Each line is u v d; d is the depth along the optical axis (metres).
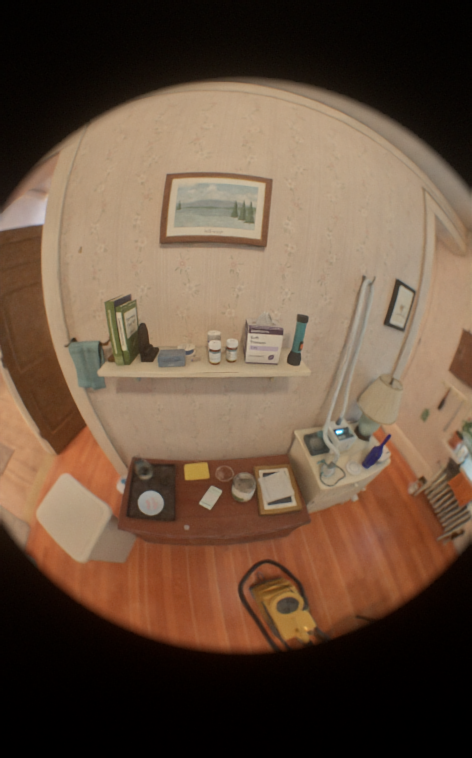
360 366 0.900
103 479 1.065
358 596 0.333
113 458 0.988
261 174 0.414
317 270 0.624
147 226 0.461
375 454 0.705
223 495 0.773
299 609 0.266
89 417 0.789
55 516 0.359
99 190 0.323
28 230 0.413
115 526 0.565
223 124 0.260
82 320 0.568
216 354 0.570
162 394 0.802
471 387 0.671
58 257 0.396
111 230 0.432
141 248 0.496
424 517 0.704
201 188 0.407
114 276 0.522
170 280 0.575
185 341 0.697
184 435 0.956
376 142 0.244
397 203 0.449
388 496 1.047
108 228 0.424
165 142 0.276
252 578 0.617
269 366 0.611
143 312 0.612
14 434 0.930
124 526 0.517
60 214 0.299
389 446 1.571
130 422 0.862
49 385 1.019
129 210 0.411
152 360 0.569
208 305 0.642
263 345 0.587
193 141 0.298
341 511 1.028
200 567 0.662
